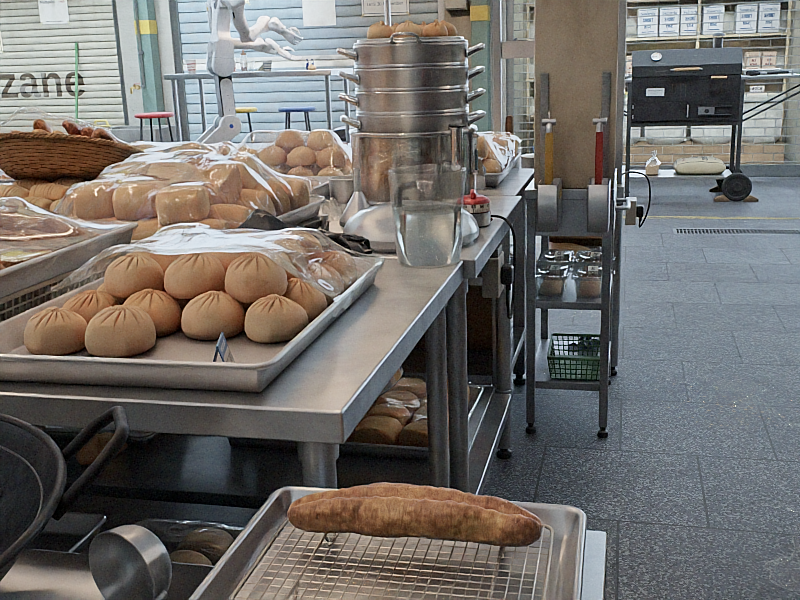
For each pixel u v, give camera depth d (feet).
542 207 7.731
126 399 3.346
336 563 2.819
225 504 6.357
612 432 8.724
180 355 3.792
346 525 2.829
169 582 2.971
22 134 7.241
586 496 7.487
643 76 21.320
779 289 13.634
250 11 27.413
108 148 7.514
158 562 2.918
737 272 14.739
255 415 3.238
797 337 11.377
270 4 27.209
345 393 3.328
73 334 3.834
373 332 4.058
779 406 9.225
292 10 27.121
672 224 18.932
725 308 12.735
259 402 3.268
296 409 3.201
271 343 3.913
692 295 13.458
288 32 22.276
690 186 24.035
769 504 7.266
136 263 4.147
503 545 2.734
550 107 7.960
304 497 2.922
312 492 3.115
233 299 4.039
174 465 6.811
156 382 3.415
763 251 16.180
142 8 27.374
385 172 7.019
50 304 4.234
